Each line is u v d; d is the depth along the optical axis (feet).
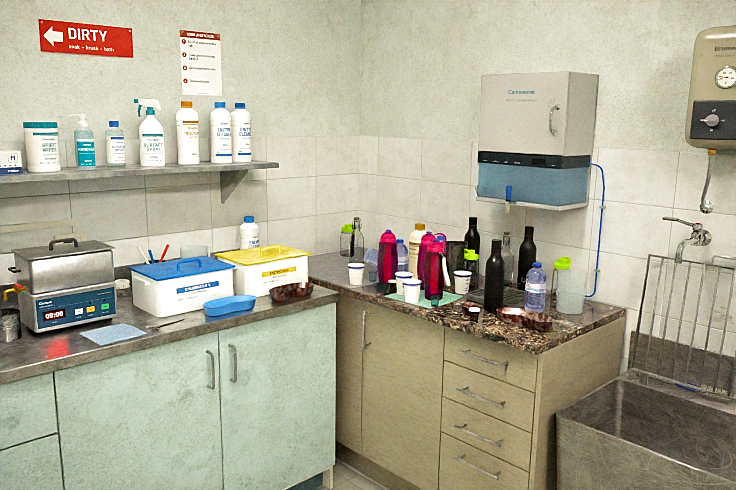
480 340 7.299
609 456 6.413
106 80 8.038
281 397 8.188
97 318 7.051
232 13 9.098
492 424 7.327
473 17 9.114
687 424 7.238
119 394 6.656
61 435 6.300
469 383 7.500
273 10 9.555
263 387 7.961
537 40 8.431
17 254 6.684
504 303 7.853
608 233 8.040
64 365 6.143
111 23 7.971
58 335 6.711
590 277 8.294
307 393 8.489
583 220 8.265
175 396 7.119
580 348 7.278
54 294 6.693
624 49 7.617
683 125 7.243
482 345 7.287
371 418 8.871
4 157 6.827
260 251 8.357
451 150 9.686
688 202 7.293
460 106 9.482
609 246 8.052
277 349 8.021
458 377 7.612
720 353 7.008
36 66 7.461
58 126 7.731
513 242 9.088
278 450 8.293
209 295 7.712
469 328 7.224
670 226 7.476
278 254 8.536
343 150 10.915
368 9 10.594
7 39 7.212
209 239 9.390
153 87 8.471
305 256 8.654
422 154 10.117
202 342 7.252
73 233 7.955
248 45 9.356
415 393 8.176
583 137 7.824
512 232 9.079
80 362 6.247
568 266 8.175
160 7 8.367
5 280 7.573
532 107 7.762
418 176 10.238
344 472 9.600
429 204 10.145
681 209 7.363
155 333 6.820
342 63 10.628
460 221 9.736
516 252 9.073
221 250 9.561
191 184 9.057
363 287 8.764
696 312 7.183
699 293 7.159
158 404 6.988
